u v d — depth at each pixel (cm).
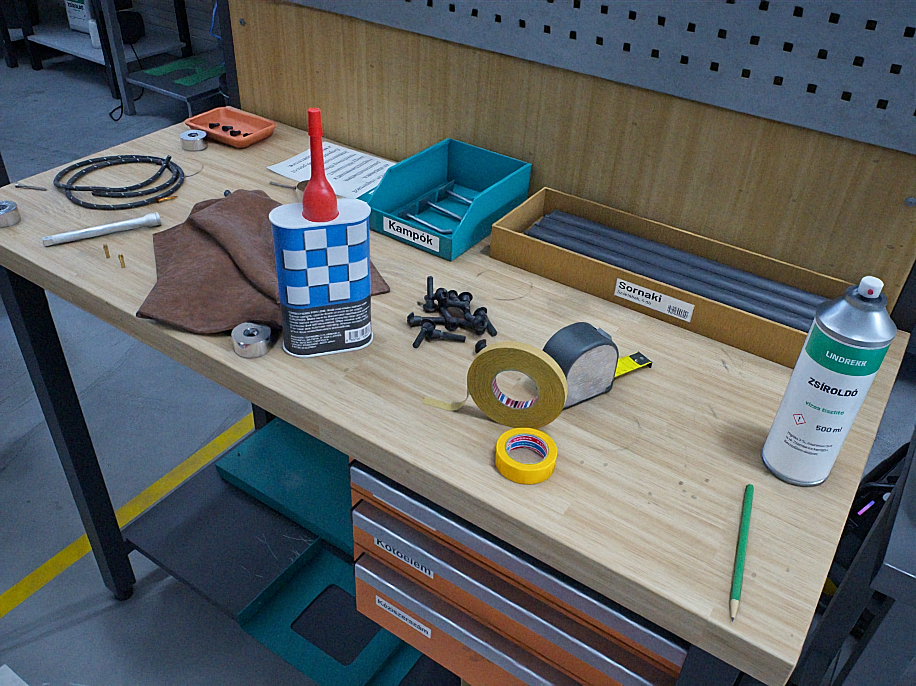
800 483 75.6
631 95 103.6
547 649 88.5
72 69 422.6
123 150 129.9
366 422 80.2
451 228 113.1
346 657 138.6
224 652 156.7
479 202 106.4
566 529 70.3
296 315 84.8
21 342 124.8
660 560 68.1
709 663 70.6
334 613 145.5
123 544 157.5
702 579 66.7
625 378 88.0
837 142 92.3
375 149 133.3
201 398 216.7
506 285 102.3
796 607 64.9
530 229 108.6
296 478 166.5
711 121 99.4
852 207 94.9
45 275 101.3
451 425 80.5
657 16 95.1
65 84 404.2
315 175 77.8
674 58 96.4
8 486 188.3
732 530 71.1
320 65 131.1
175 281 95.7
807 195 97.2
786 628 63.2
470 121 119.8
